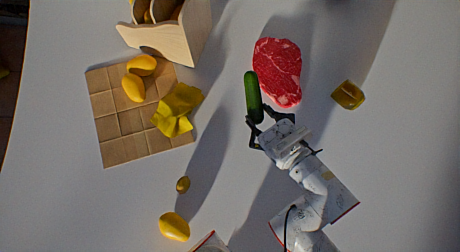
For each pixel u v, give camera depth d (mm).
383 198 891
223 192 901
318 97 968
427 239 866
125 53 1016
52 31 1037
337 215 575
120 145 937
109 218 889
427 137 932
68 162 931
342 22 1030
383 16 1032
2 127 1889
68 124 960
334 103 963
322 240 593
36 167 929
